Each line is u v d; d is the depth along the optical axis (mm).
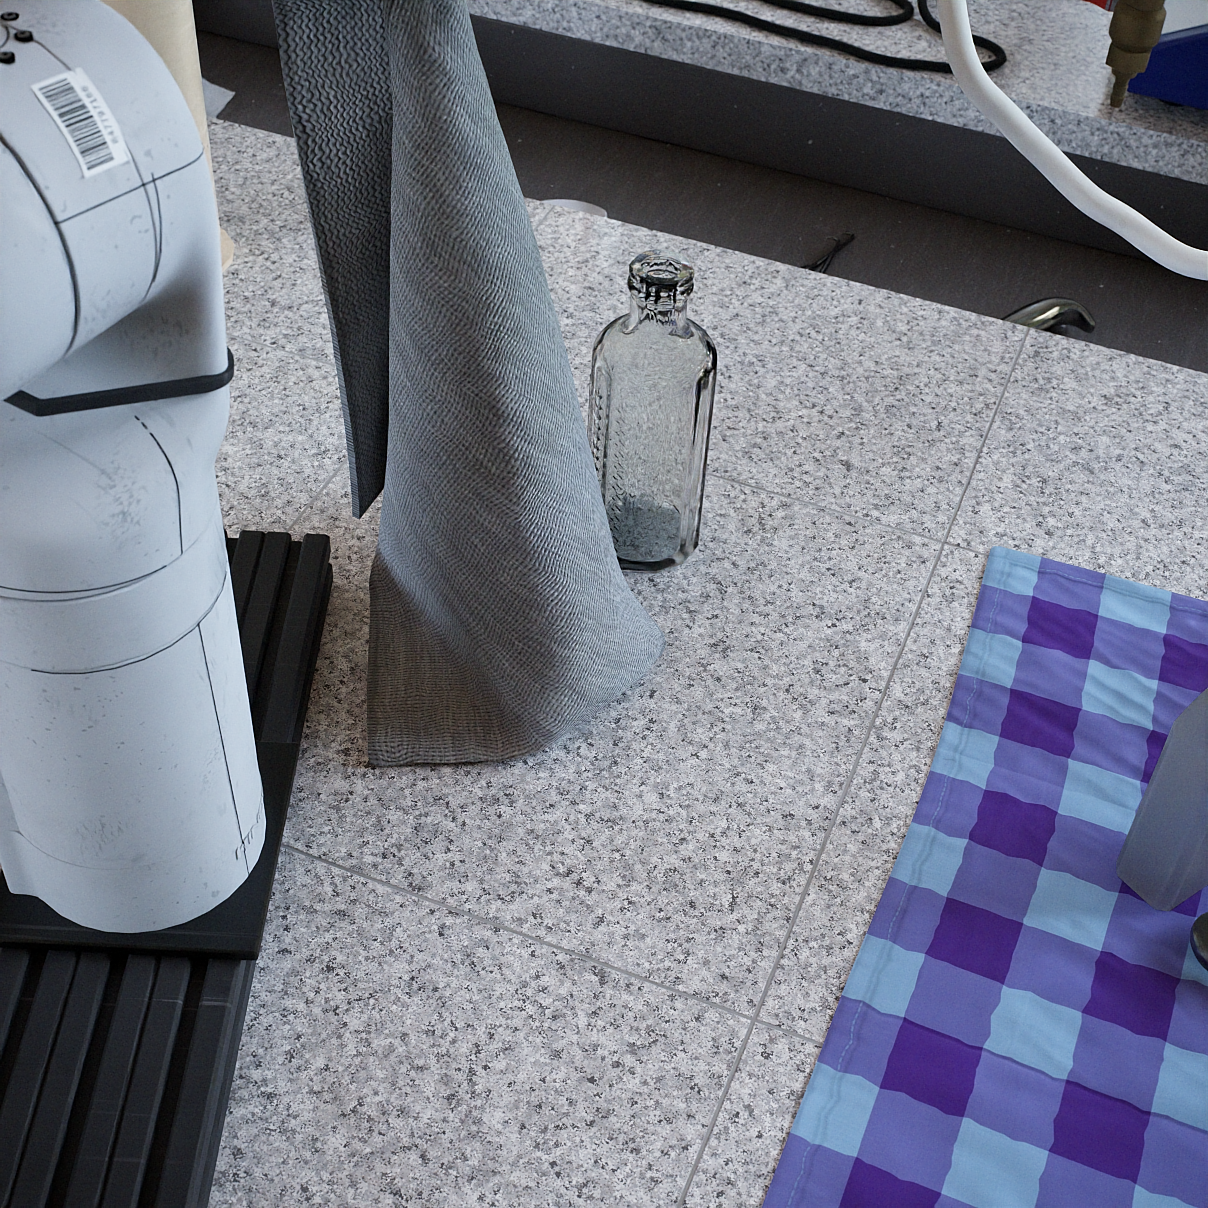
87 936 640
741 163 1323
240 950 639
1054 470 917
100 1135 590
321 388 939
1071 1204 619
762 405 946
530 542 699
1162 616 839
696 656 807
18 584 517
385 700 769
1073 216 1249
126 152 453
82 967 637
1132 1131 640
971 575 855
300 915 694
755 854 727
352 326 698
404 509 730
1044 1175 627
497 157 639
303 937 687
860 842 733
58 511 508
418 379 674
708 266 1041
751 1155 628
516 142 1331
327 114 636
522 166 1306
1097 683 805
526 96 1360
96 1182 578
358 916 695
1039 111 1208
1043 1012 676
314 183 648
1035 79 1231
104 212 449
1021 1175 626
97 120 447
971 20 1294
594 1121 635
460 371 662
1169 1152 635
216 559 563
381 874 711
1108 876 725
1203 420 954
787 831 736
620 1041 660
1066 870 726
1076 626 832
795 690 795
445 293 646
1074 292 1218
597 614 734
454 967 680
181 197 472
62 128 440
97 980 634
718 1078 650
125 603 532
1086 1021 674
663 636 800
